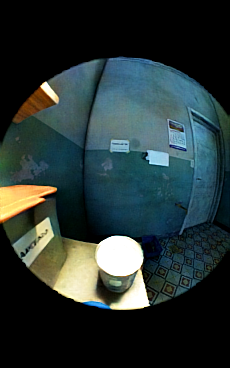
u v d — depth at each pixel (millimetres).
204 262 385
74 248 167
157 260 619
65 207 487
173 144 794
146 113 738
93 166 802
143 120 752
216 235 679
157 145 798
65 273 88
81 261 132
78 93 378
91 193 839
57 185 408
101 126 747
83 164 786
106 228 905
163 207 898
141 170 827
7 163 107
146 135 779
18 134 122
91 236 914
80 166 720
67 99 305
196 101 687
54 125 296
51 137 301
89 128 743
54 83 153
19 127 116
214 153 936
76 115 474
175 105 716
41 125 213
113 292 70
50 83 134
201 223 1135
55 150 357
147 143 792
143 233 939
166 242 883
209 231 837
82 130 643
